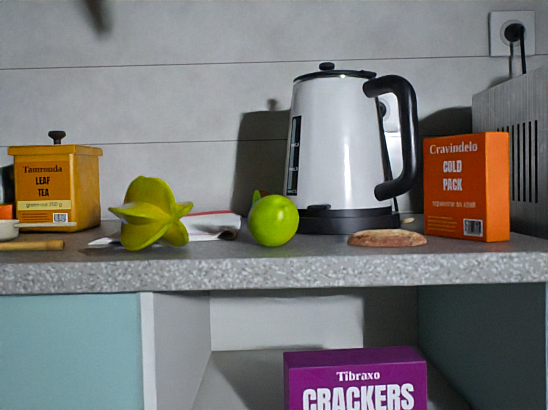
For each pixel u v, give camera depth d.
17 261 0.507
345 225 0.662
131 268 0.493
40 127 1.003
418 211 0.998
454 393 0.786
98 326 0.513
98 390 0.516
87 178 0.827
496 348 0.649
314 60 0.994
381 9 0.989
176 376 0.648
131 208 0.536
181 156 1.003
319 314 1.005
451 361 0.815
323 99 0.688
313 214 0.684
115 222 0.960
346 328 1.006
